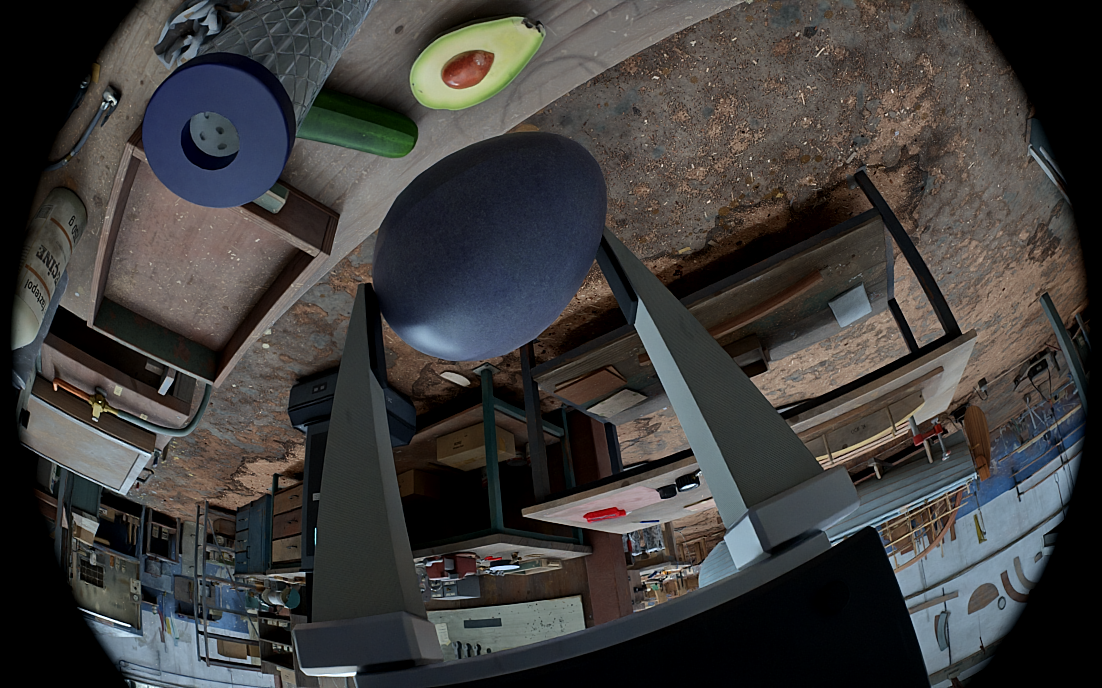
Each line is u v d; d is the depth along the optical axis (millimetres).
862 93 1216
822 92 1231
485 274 118
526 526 2797
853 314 1908
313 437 2103
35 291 266
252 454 3104
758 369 2144
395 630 81
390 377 2393
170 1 213
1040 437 6418
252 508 3997
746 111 1313
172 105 109
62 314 721
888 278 1747
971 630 6060
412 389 2516
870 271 1665
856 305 1849
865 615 64
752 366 2166
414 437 2567
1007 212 1677
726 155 1464
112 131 291
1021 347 3430
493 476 2113
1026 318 2837
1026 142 1244
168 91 104
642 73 1197
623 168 1491
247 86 114
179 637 4389
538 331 140
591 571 2411
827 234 1524
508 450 2541
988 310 2585
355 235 497
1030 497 6333
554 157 117
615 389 2229
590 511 1832
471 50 308
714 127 1366
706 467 115
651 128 1364
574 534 2479
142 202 370
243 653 3638
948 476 3941
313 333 2011
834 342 2636
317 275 538
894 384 1212
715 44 1112
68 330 733
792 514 92
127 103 275
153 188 361
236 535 4079
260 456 3142
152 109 106
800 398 3289
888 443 4702
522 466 2991
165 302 507
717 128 1370
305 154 397
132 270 444
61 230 304
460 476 3258
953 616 6585
